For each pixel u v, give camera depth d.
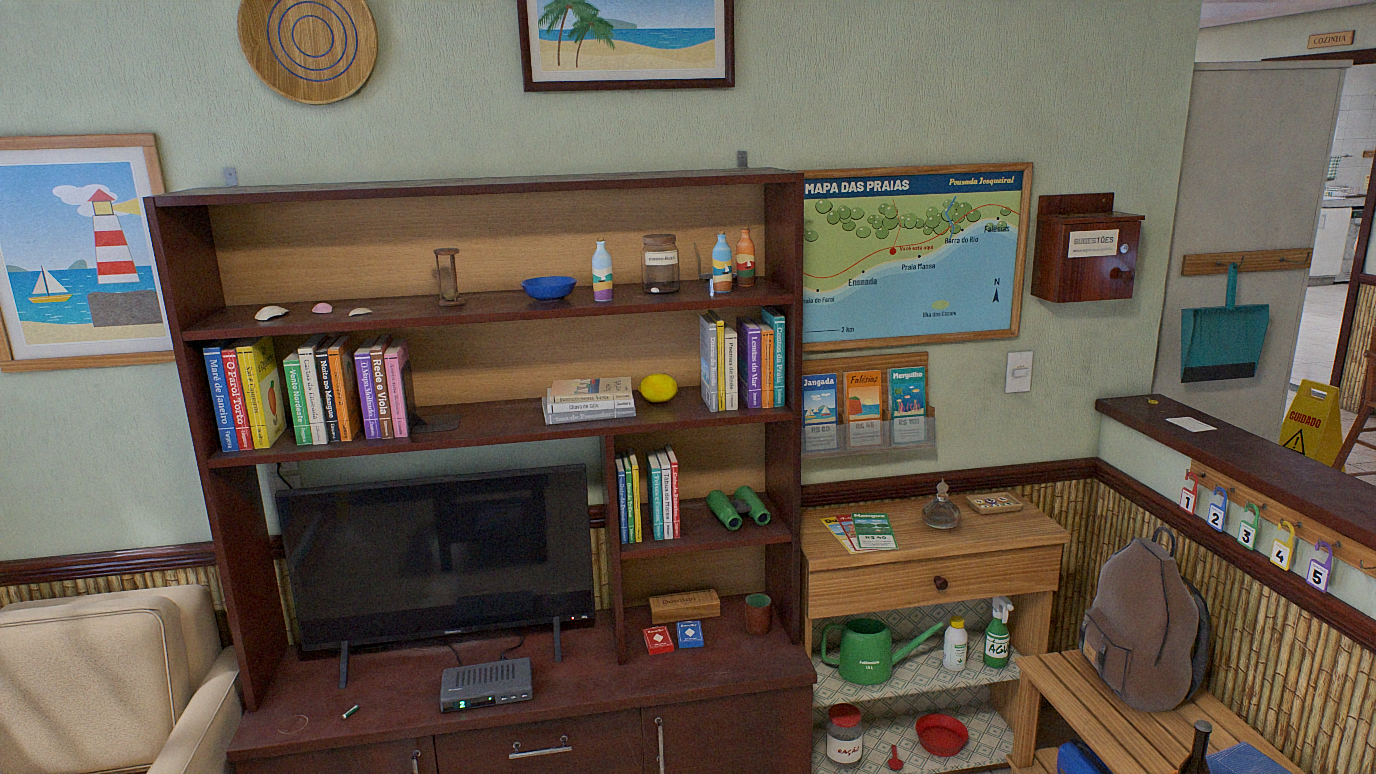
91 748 1.961
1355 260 5.332
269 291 2.024
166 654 1.997
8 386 2.015
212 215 1.958
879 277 2.288
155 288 2.002
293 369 1.867
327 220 2.002
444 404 2.170
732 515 2.152
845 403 2.351
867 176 2.199
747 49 2.086
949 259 2.307
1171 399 2.498
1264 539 1.987
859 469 2.459
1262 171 2.468
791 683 2.098
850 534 2.275
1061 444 2.550
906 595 2.251
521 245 2.093
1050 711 2.795
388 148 2.011
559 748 2.015
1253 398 2.681
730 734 2.134
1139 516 2.408
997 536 2.250
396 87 1.978
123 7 1.844
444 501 2.093
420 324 1.838
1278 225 2.526
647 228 2.133
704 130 2.122
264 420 1.885
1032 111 2.251
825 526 2.331
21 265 1.941
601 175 1.984
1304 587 1.864
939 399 2.440
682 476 2.336
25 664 1.917
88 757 1.961
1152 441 2.338
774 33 2.086
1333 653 1.824
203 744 1.890
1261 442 2.158
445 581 2.152
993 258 2.328
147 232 1.966
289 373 1.868
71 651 1.934
